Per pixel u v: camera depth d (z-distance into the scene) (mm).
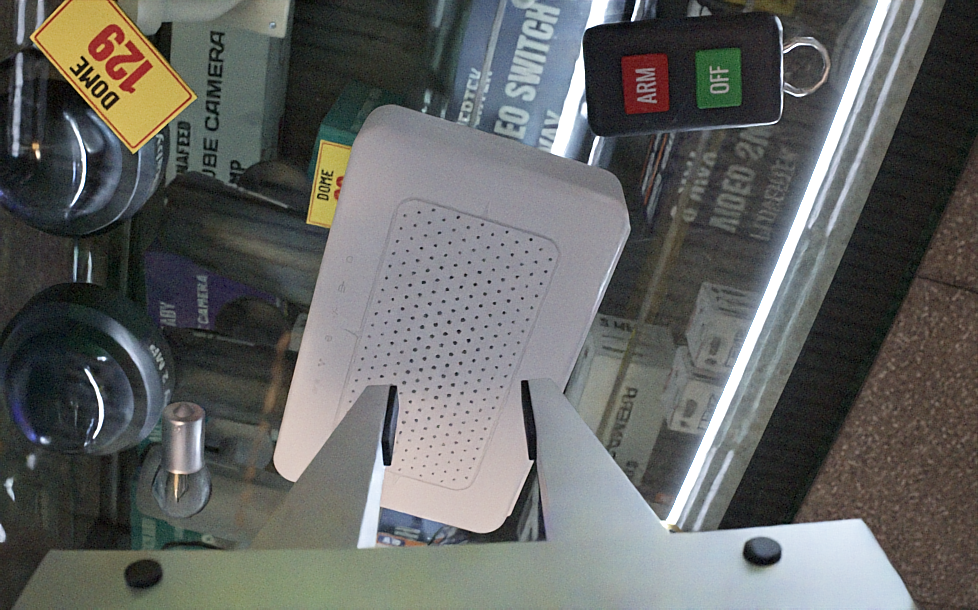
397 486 325
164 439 336
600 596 137
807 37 269
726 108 274
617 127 279
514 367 300
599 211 275
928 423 1456
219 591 140
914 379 1420
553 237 279
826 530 149
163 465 341
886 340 1390
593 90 275
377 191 275
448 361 300
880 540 1571
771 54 266
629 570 142
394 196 276
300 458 321
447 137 276
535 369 300
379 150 269
